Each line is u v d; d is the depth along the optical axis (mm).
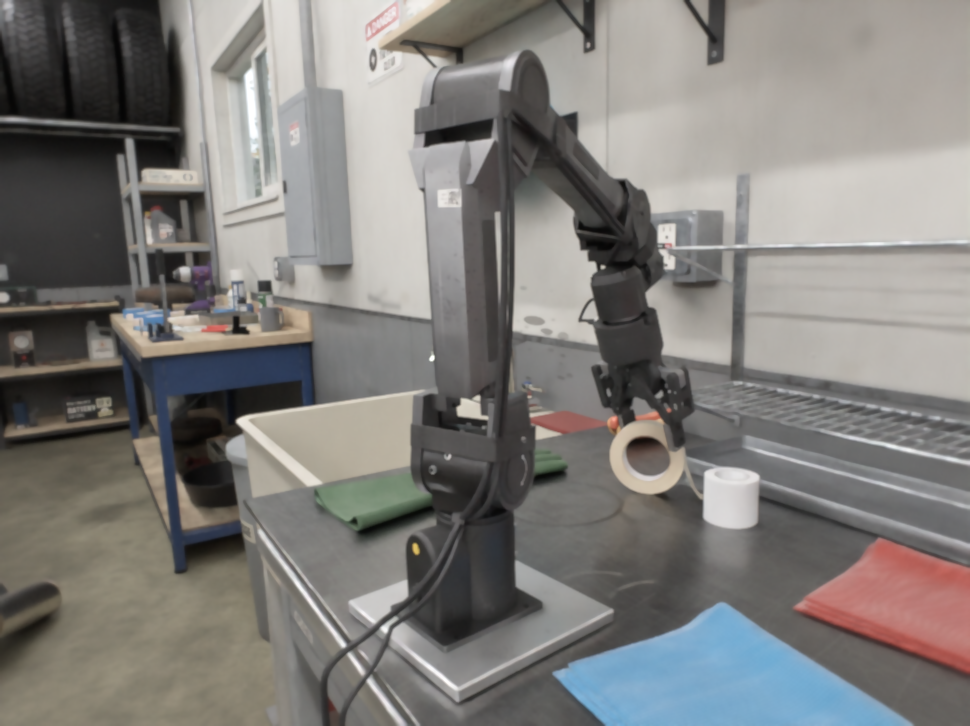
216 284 4307
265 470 1295
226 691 1933
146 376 2759
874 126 814
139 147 5112
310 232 2291
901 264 806
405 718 462
